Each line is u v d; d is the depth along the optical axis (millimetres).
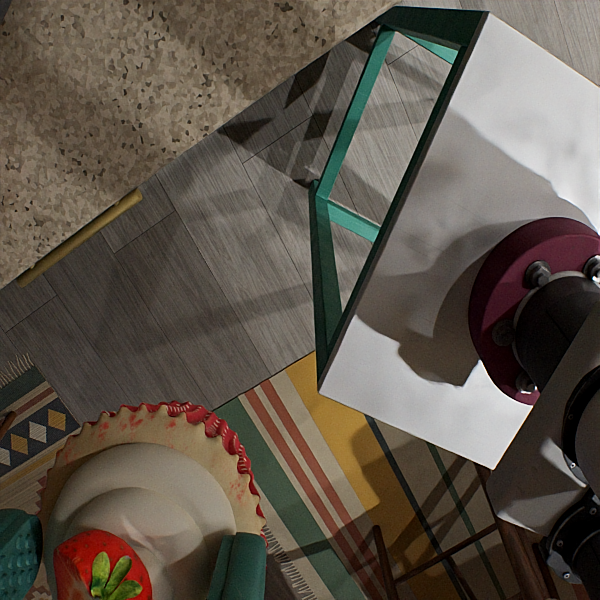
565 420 417
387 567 1525
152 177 1254
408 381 619
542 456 432
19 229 379
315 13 334
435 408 634
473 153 526
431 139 522
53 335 1396
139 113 353
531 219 553
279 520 1641
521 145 525
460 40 532
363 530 1666
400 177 1272
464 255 565
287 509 1626
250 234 1312
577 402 411
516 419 644
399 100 1208
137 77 345
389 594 1455
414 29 745
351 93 1199
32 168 364
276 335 1414
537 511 453
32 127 354
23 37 333
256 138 1229
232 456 152
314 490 1602
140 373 1444
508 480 453
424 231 554
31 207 374
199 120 356
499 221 553
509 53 493
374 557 1711
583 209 550
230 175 1258
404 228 553
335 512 1636
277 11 333
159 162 365
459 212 548
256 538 136
